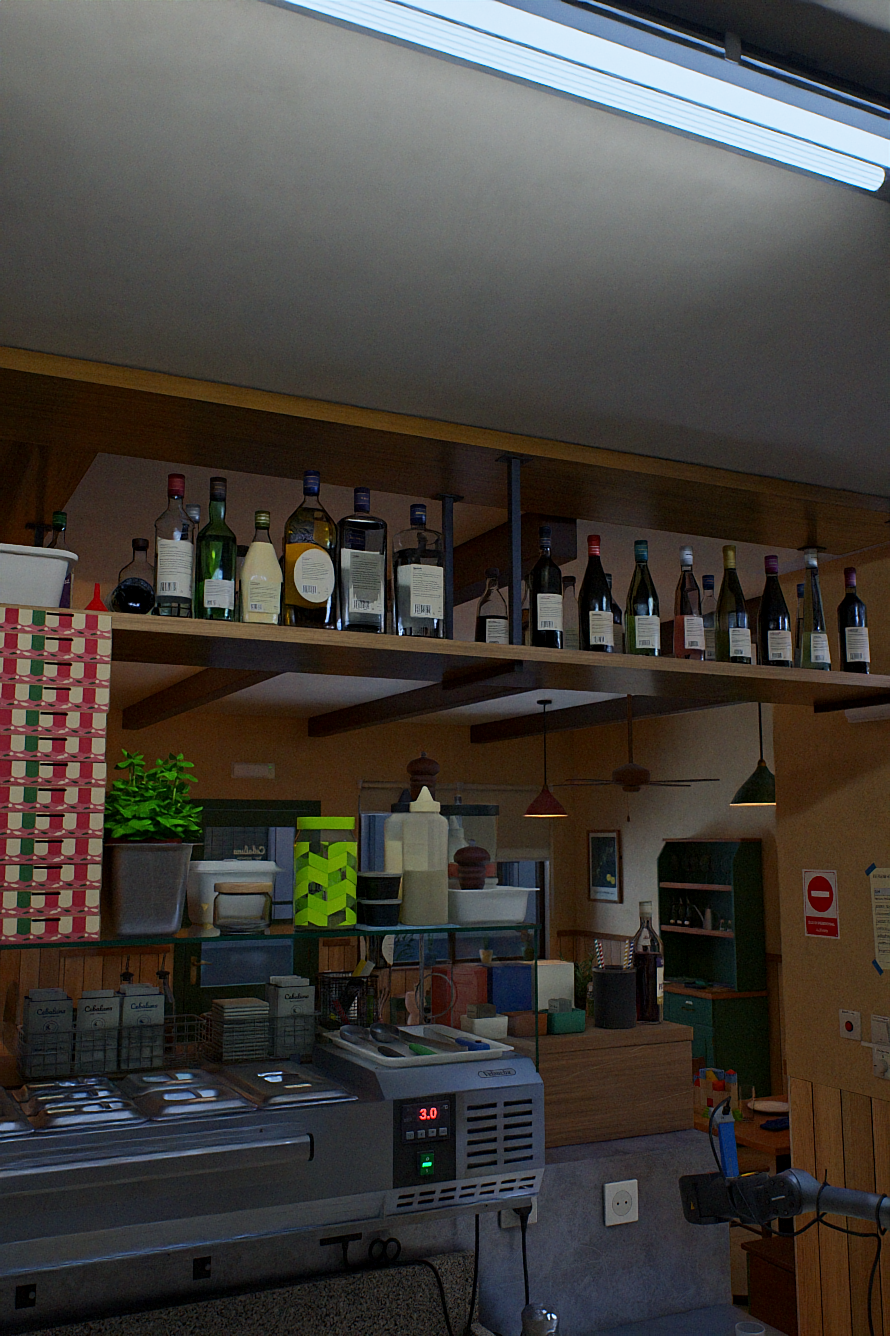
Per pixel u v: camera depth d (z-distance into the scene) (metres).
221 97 1.440
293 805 8.594
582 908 9.460
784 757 3.963
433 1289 2.263
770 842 7.566
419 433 2.513
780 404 2.456
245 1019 2.353
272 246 1.801
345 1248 2.207
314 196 1.661
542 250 1.814
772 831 7.556
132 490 3.057
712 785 8.117
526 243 1.792
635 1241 2.516
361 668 2.684
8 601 2.142
